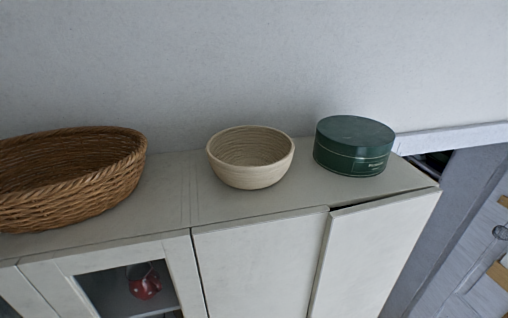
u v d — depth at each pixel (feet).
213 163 1.836
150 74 2.040
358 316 2.806
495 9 2.395
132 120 2.209
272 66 2.223
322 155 2.144
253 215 1.701
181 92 2.172
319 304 2.360
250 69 2.196
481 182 4.253
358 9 2.122
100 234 1.574
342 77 2.428
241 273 1.913
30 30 1.728
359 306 2.661
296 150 2.442
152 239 1.542
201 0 1.846
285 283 2.131
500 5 2.384
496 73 2.810
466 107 2.987
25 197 1.323
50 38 1.774
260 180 1.782
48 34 1.760
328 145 2.045
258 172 1.726
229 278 1.914
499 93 2.980
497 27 2.503
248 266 1.884
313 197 1.849
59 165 2.089
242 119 2.437
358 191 1.901
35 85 1.907
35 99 1.957
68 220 1.580
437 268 5.380
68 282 1.564
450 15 2.330
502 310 4.150
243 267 1.878
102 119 2.147
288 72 2.285
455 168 4.658
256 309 2.262
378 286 2.523
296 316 2.514
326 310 2.478
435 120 2.992
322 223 1.801
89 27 1.788
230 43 2.047
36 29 1.732
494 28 2.502
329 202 1.801
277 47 2.145
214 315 2.159
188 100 2.223
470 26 2.434
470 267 4.538
